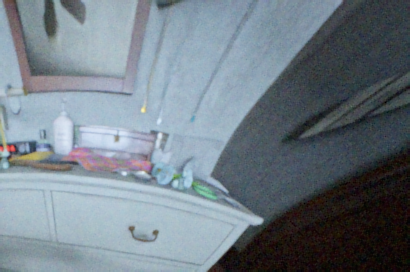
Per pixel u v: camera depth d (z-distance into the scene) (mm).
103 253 471
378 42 732
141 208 331
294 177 764
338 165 672
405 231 533
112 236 412
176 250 409
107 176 297
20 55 360
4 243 512
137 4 296
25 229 443
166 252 423
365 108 664
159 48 329
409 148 593
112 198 325
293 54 334
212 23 310
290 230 730
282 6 306
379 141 631
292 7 308
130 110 452
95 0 303
